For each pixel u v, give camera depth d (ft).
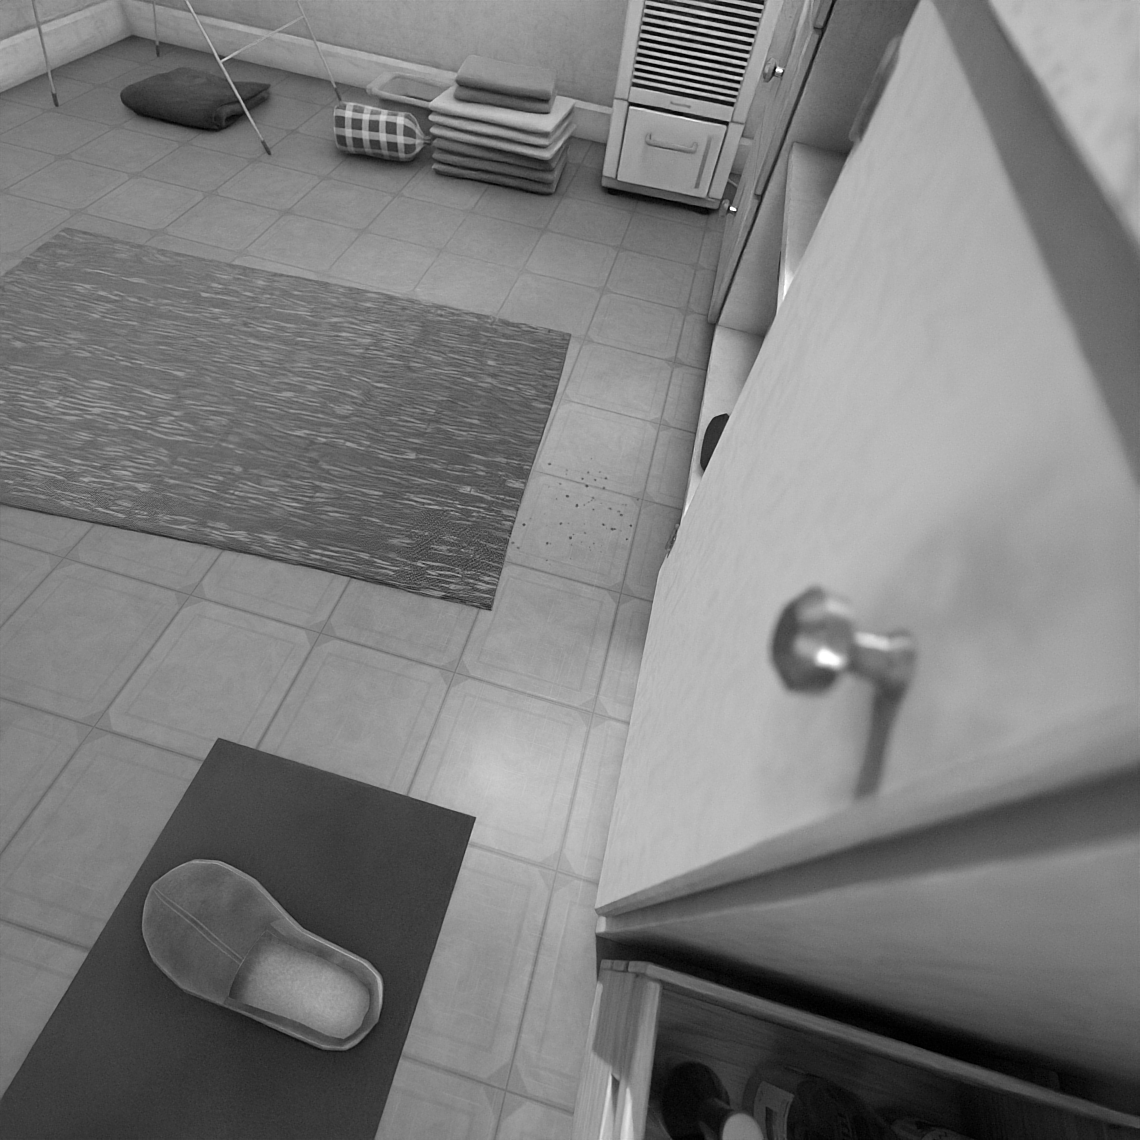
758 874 0.858
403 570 2.937
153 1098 1.794
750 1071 1.968
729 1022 2.037
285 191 4.878
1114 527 0.369
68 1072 1.806
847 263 1.092
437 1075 1.906
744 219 3.321
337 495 3.155
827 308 1.142
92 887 2.094
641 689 2.232
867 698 0.603
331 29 5.891
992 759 0.420
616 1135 1.384
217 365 3.620
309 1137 1.780
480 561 3.013
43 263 3.999
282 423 3.405
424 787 2.395
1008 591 0.445
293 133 5.465
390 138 5.106
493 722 2.573
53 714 2.407
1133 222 0.356
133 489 3.045
